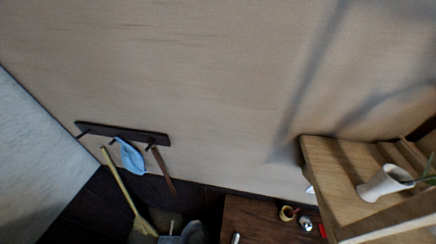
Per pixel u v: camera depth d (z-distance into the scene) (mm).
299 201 892
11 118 624
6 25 459
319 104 440
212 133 620
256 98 467
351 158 451
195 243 1436
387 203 360
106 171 1128
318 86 405
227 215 902
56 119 776
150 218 1592
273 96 451
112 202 1224
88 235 1040
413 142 442
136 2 352
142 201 1566
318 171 420
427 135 406
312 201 861
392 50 322
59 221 847
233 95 475
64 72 545
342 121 465
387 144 464
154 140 690
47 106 714
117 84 536
